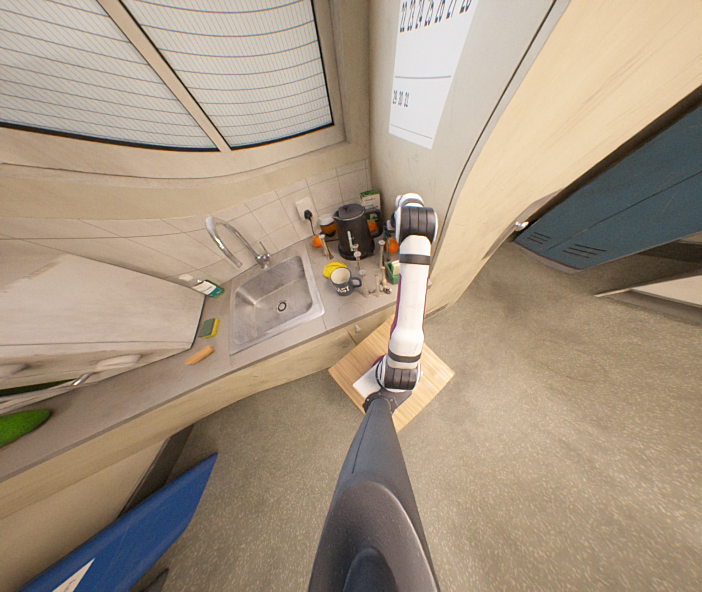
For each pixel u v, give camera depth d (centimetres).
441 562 86.1
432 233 22.3
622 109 35.4
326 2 44.9
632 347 120.8
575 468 95.9
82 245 56.5
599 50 25.4
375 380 43.5
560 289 145.6
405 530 5.9
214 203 53.5
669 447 100.8
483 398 110.9
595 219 134.1
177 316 62.6
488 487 92.6
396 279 62.3
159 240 57.5
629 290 130.4
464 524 88.8
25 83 45.8
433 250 55.1
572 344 122.7
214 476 111.4
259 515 99.8
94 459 82.0
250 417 123.9
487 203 39.1
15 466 53.1
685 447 101.2
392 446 10.2
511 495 91.7
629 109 36.3
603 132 37.8
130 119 48.0
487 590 84.1
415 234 23.0
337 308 63.7
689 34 30.7
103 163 50.8
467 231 47.6
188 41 43.8
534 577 85.1
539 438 99.9
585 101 29.8
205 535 102.2
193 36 43.7
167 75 44.4
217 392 79.7
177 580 99.3
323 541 6.1
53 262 52.6
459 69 27.5
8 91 46.4
